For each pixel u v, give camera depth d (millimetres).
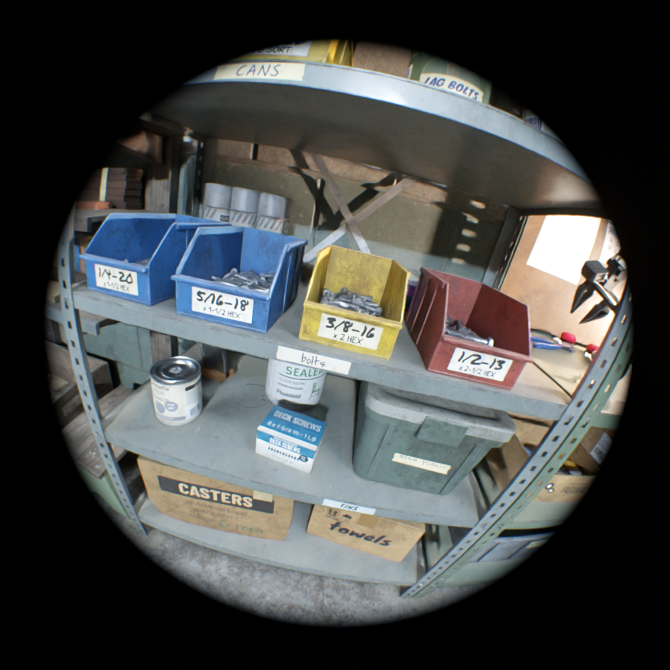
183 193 716
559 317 752
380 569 658
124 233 418
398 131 379
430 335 396
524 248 686
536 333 799
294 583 681
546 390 404
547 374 479
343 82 237
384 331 365
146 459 554
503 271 696
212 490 584
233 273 507
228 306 357
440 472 495
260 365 859
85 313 523
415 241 725
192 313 364
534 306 747
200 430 563
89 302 361
